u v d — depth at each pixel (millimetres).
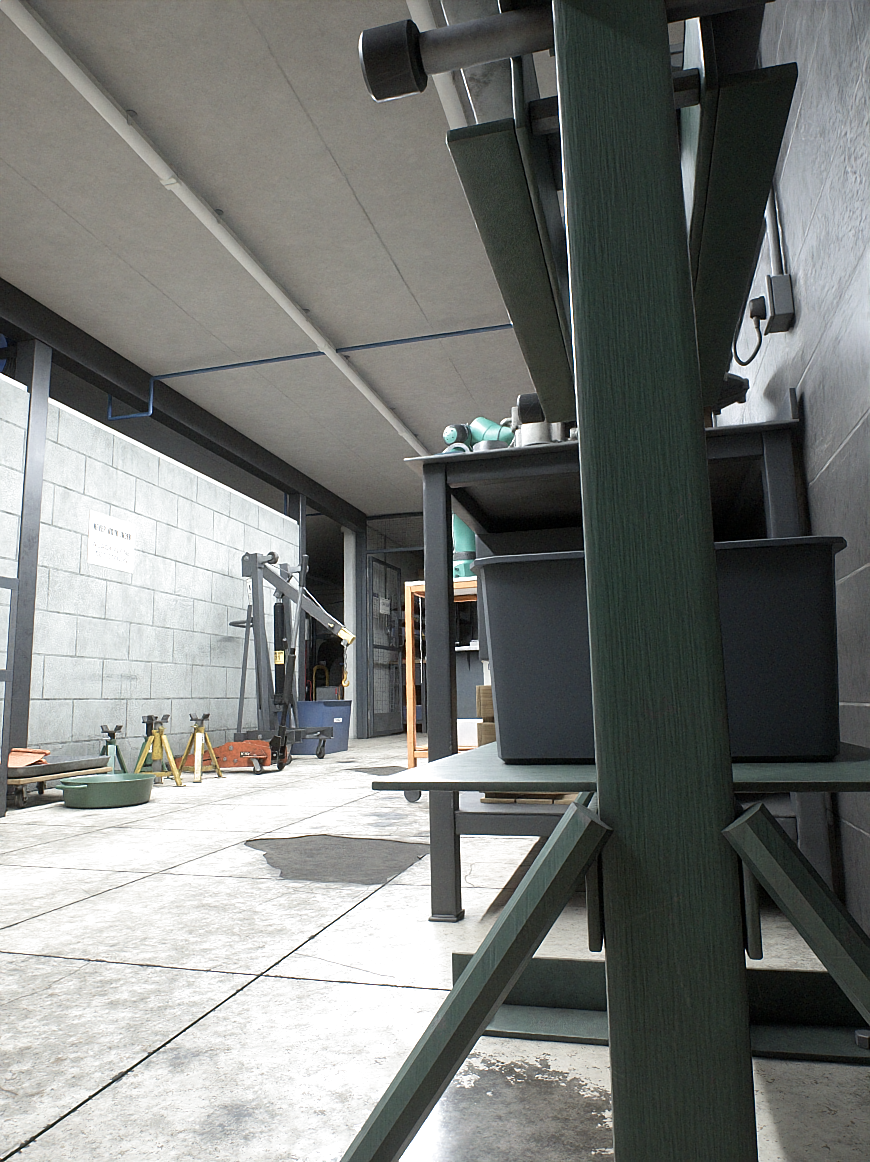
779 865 315
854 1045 858
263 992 1093
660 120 390
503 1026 944
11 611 2981
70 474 4141
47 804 3238
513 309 730
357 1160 342
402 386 5172
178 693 4993
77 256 3562
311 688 9698
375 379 5048
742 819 327
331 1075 843
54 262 3603
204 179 3060
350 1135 722
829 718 506
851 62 969
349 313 4174
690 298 373
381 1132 341
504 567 564
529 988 1007
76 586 4135
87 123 2735
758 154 522
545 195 604
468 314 4216
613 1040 333
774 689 514
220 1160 684
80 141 2823
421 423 5878
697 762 341
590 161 397
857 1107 742
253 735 5176
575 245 392
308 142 2871
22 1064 873
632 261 383
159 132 2794
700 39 473
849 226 1037
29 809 3087
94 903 1601
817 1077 805
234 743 4555
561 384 910
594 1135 711
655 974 332
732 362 2244
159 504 4920
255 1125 742
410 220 3367
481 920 1432
